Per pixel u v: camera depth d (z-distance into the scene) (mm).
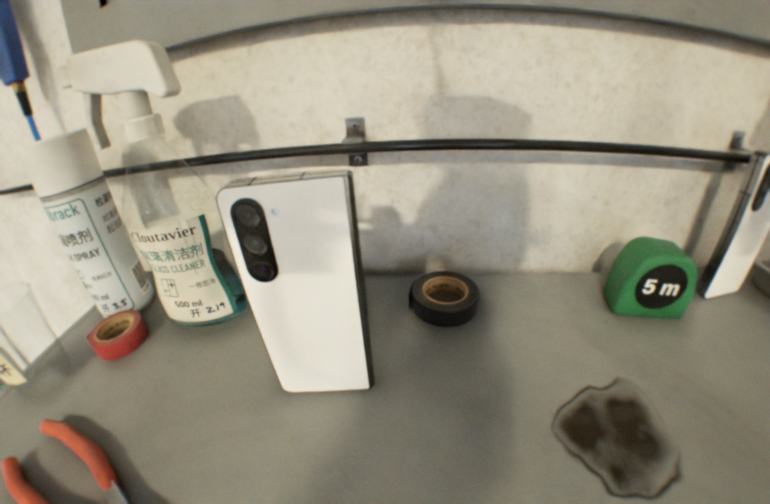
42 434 171
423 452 171
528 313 269
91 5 215
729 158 214
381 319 279
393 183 304
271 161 304
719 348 198
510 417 185
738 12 163
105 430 181
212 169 314
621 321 245
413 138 280
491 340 246
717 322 222
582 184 281
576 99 243
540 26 218
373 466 166
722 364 185
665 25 198
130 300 290
